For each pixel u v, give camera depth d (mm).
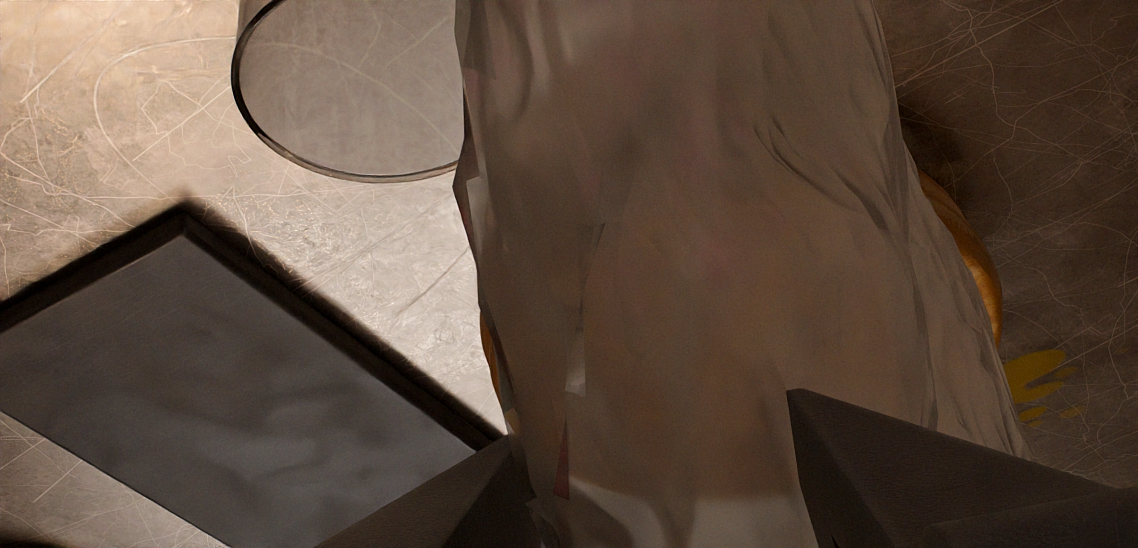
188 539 795
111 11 572
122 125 608
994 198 667
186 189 633
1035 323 724
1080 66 620
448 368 718
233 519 767
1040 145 648
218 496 754
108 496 766
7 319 666
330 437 729
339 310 687
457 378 724
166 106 603
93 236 647
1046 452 793
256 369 694
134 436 719
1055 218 678
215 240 647
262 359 689
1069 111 636
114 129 609
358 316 691
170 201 637
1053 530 114
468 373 722
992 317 654
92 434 716
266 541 782
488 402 737
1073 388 759
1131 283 710
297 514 768
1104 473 808
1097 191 668
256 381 699
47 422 709
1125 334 734
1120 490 119
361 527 163
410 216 651
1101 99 633
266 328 676
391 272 673
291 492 756
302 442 730
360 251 663
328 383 703
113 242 650
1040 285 707
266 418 717
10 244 647
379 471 749
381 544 157
